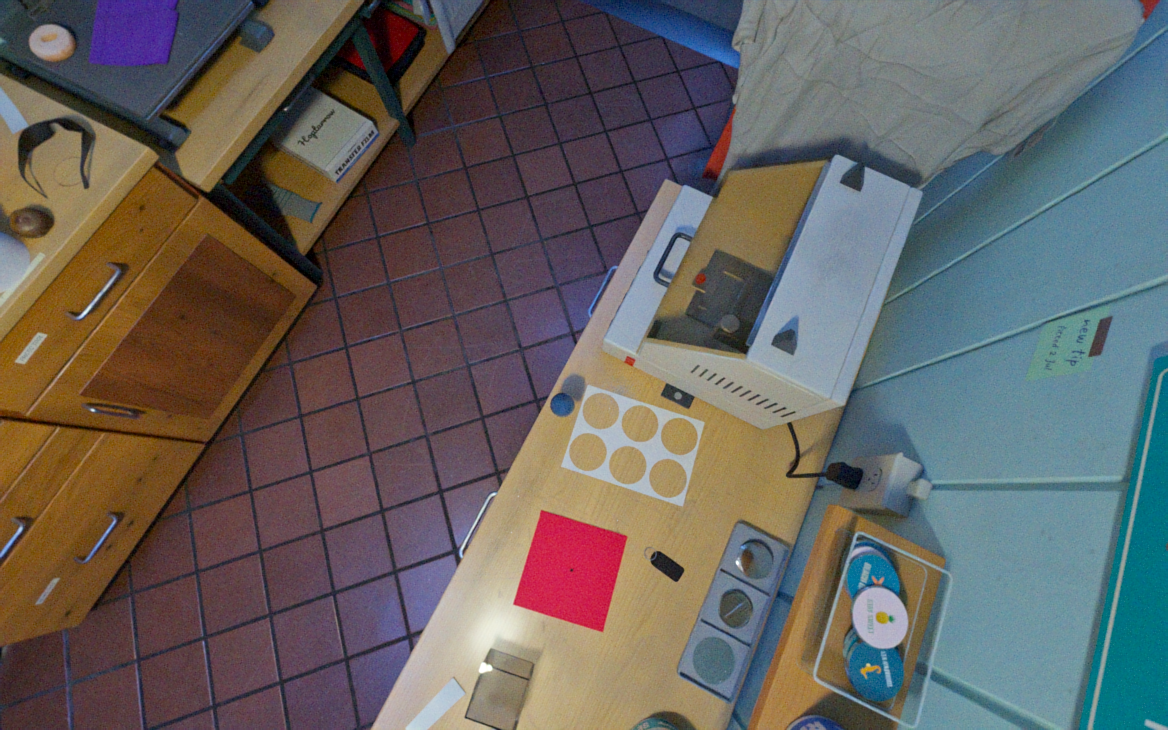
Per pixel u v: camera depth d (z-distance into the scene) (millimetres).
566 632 842
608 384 953
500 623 842
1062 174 671
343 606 1617
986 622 466
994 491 529
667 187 1066
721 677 829
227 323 1468
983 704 440
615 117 2128
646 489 904
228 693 1545
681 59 2217
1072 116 711
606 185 2042
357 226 1960
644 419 938
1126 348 463
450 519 1695
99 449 1278
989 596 476
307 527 1674
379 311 1874
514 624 842
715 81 2192
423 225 1972
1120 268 511
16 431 1077
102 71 1115
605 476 908
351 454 1739
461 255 1943
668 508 898
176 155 1205
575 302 1909
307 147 1774
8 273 945
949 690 470
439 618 841
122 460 1356
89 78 1109
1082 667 374
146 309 1219
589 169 2059
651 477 911
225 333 1478
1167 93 562
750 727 507
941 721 463
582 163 2065
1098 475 431
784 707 501
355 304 1878
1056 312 566
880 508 645
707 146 2106
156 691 1540
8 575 1208
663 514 895
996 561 487
